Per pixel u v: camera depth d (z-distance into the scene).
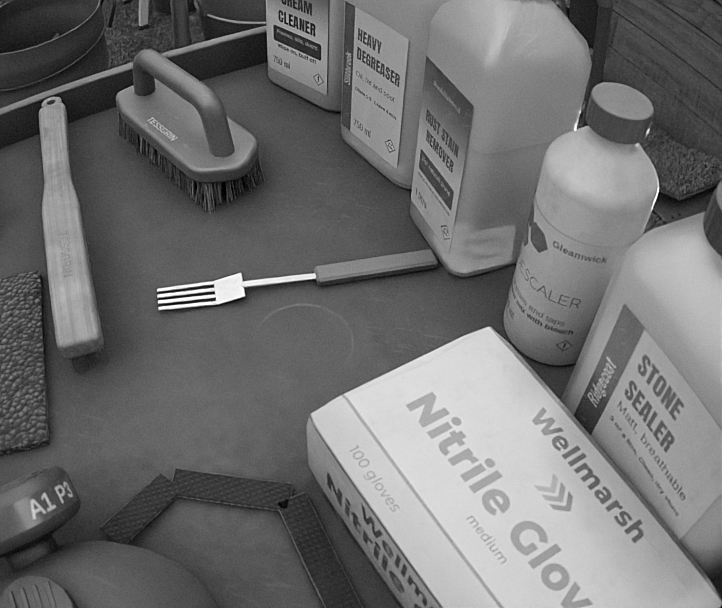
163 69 0.567
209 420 0.465
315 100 0.671
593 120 0.379
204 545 0.412
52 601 0.309
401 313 0.525
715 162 2.041
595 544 0.348
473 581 0.336
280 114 0.670
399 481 0.370
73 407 0.467
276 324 0.516
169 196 0.596
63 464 0.440
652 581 0.333
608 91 0.379
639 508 0.360
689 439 0.325
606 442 0.395
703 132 2.040
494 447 0.384
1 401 0.457
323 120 0.665
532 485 0.369
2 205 0.589
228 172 0.561
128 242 0.562
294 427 0.465
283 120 0.664
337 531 0.421
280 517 0.425
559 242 0.422
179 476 0.433
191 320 0.516
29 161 0.627
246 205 0.591
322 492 0.432
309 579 0.401
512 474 0.373
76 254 0.499
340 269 0.538
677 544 0.346
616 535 0.351
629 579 0.335
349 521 0.404
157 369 0.489
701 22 1.856
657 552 0.344
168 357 0.495
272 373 0.490
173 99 0.617
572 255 0.422
